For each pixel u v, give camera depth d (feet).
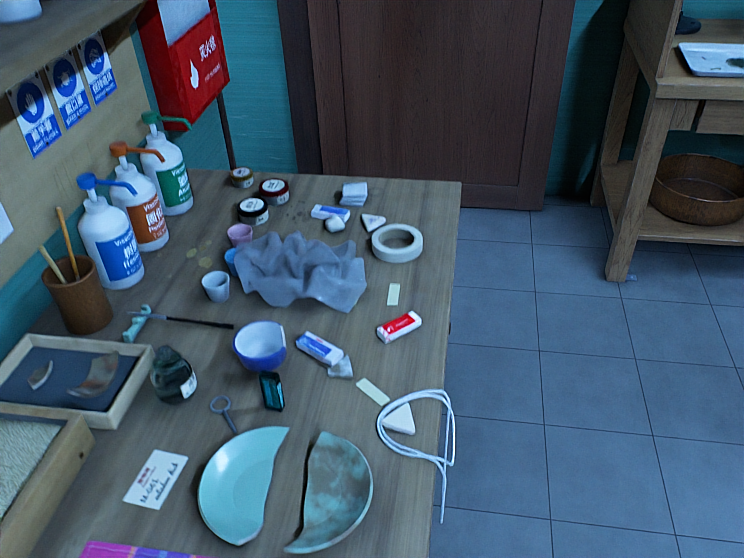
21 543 2.109
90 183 2.948
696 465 5.559
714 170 7.839
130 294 3.231
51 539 2.198
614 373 6.424
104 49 3.401
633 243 7.169
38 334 3.019
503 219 8.668
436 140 8.354
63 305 2.882
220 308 3.122
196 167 4.818
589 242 8.187
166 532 2.203
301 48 7.976
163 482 2.358
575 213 8.723
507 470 5.584
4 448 2.328
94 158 3.393
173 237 3.620
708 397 6.143
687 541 5.023
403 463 2.390
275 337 2.826
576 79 8.011
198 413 2.611
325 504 2.241
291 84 8.304
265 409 2.616
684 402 6.106
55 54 2.272
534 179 8.463
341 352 2.803
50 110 3.003
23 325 3.030
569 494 5.380
